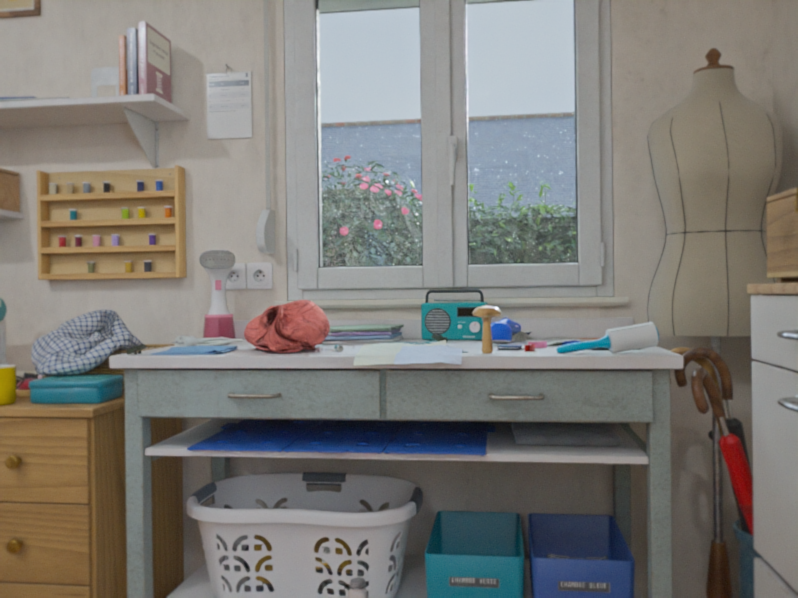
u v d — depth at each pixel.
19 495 1.830
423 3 2.242
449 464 2.255
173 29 2.368
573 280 2.186
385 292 2.280
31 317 2.438
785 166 2.040
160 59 2.264
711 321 1.888
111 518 1.898
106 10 2.399
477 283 2.224
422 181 2.246
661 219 2.169
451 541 2.129
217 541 1.881
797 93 1.951
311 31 2.289
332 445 1.745
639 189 2.177
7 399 1.866
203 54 2.355
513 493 2.230
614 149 2.186
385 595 1.874
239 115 2.335
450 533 2.130
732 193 1.873
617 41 2.184
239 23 2.339
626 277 2.183
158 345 2.312
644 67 2.174
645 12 2.173
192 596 1.968
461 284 2.230
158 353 1.782
